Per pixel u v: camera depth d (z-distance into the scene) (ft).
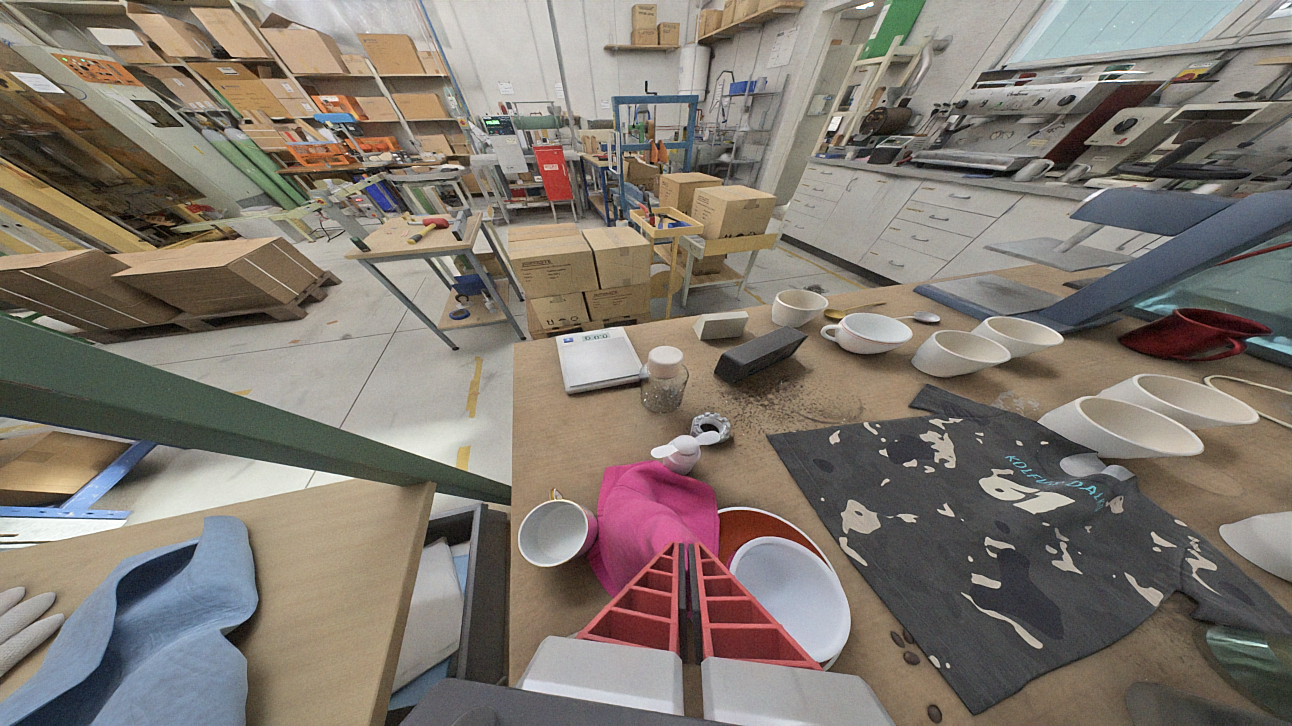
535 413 1.318
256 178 13.681
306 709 0.612
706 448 1.161
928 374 1.455
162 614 0.675
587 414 1.307
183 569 0.791
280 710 0.611
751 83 10.418
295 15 11.491
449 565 1.428
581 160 12.537
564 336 1.686
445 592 1.347
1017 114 4.707
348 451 0.731
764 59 10.713
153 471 3.906
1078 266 1.483
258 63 11.784
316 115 10.847
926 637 0.724
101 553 0.846
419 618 1.278
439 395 4.871
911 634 0.727
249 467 3.920
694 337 1.739
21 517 2.882
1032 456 1.089
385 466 0.829
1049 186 4.442
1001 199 4.972
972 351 1.413
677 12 13.798
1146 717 0.612
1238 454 1.092
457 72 13.780
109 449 3.592
